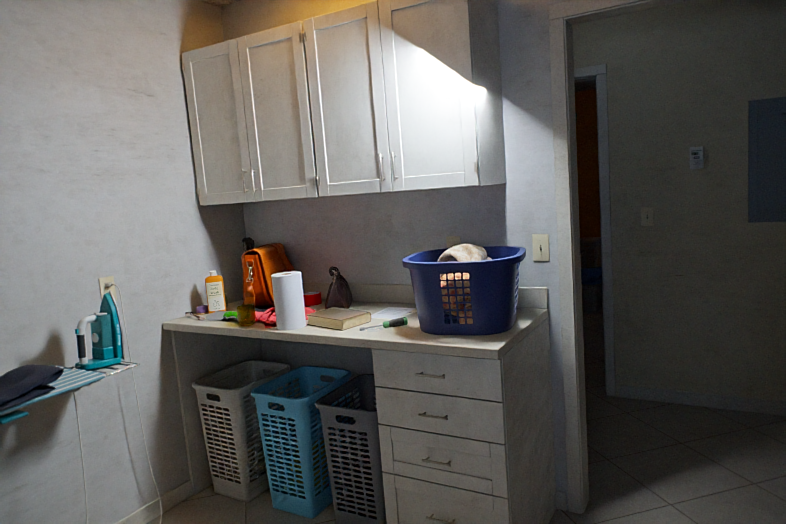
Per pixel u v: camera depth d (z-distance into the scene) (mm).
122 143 2598
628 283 3614
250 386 2759
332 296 2611
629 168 3509
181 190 2877
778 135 3101
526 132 2377
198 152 2897
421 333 2191
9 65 2192
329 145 2500
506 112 2406
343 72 2408
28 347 2250
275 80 2593
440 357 2053
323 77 2462
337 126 2464
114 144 2565
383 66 2303
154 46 2743
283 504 2696
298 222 3053
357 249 2890
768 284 3239
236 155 2781
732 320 3356
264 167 2704
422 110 2254
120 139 2590
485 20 2241
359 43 2349
